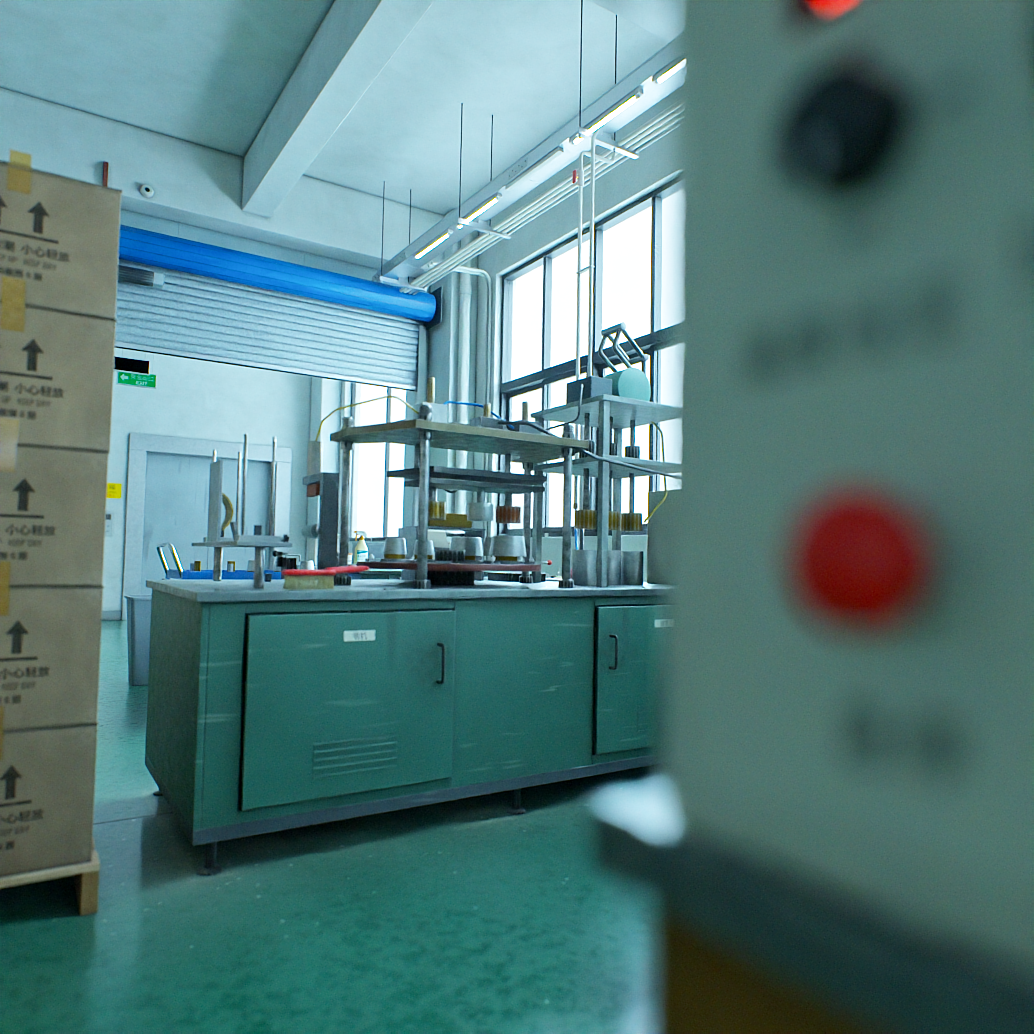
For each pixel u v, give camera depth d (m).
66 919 1.895
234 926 1.875
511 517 2.969
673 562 0.313
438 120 6.348
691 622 0.303
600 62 5.569
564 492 2.911
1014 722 0.204
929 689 0.223
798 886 0.258
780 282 0.273
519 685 2.720
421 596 2.501
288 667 2.262
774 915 0.259
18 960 1.702
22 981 1.619
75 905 1.970
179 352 6.886
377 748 2.404
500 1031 1.479
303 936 1.833
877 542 0.205
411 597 2.482
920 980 0.217
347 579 2.815
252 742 2.199
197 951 1.754
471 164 7.049
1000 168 0.213
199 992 1.591
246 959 1.724
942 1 0.228
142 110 6.284
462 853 2.365
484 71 5.697
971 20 0.221
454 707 2.576
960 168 0.222
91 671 1.954
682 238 0.316
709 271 0.302
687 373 0.310
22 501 1.884
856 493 0.215
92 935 1.818
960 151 0.222
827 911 0.243
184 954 1.740
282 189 6.547
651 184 5.858
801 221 0.267
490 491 2.986
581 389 3.125
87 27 5.299
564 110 6.173
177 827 2.542
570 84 5.834
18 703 1.868
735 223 0.292
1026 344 0.205
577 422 3.558
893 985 0.223
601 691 2.897
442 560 3.002
